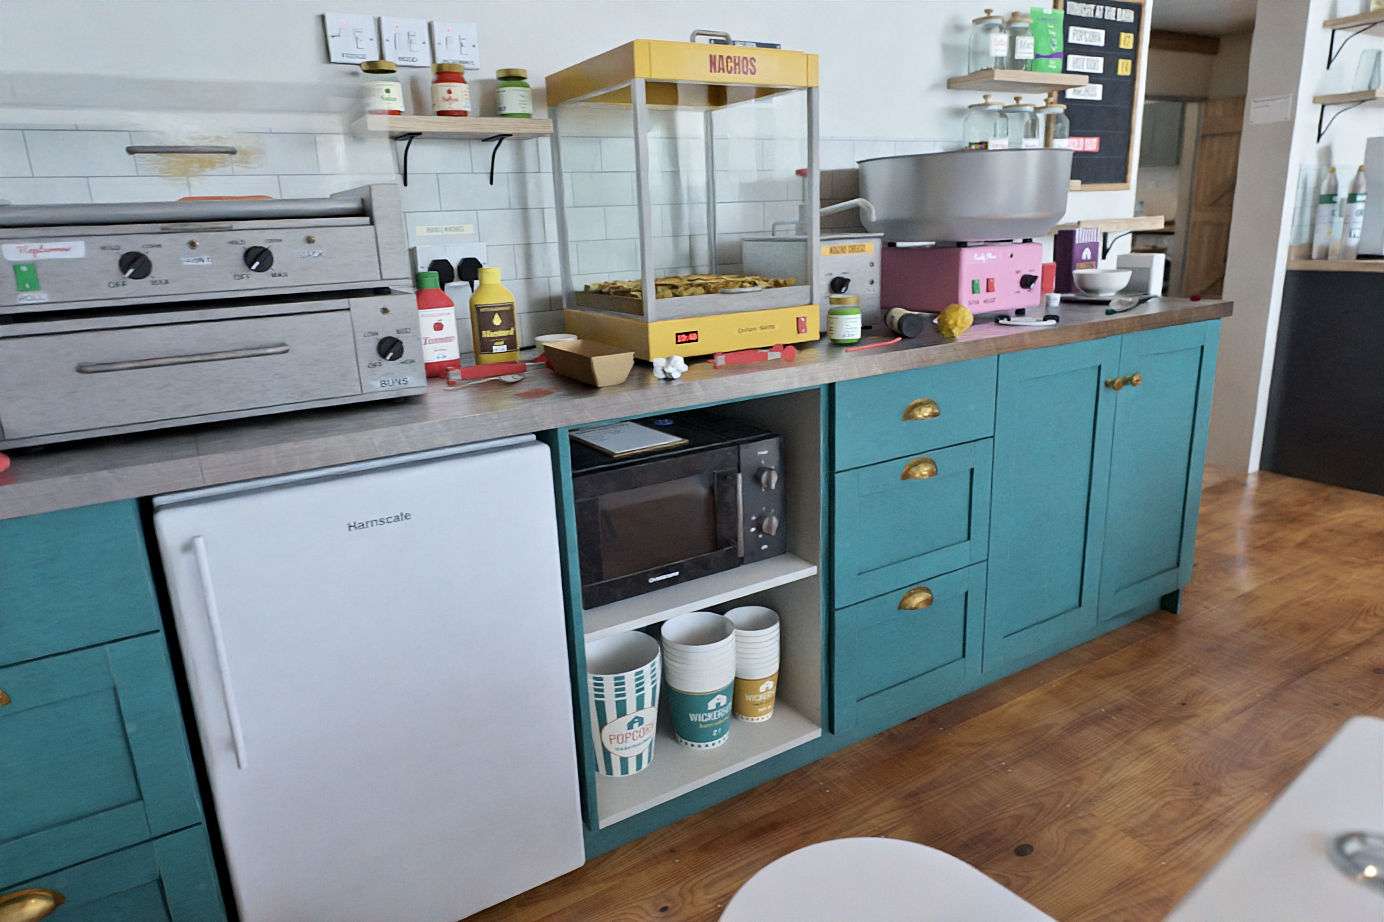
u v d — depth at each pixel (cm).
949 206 192.9
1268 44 347.6
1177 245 793.5
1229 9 630.1
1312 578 275.5
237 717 117.8
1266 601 261.1
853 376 163.9
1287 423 372.5
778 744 180.4
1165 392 225.8
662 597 164.7
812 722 187.7
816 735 185.1
